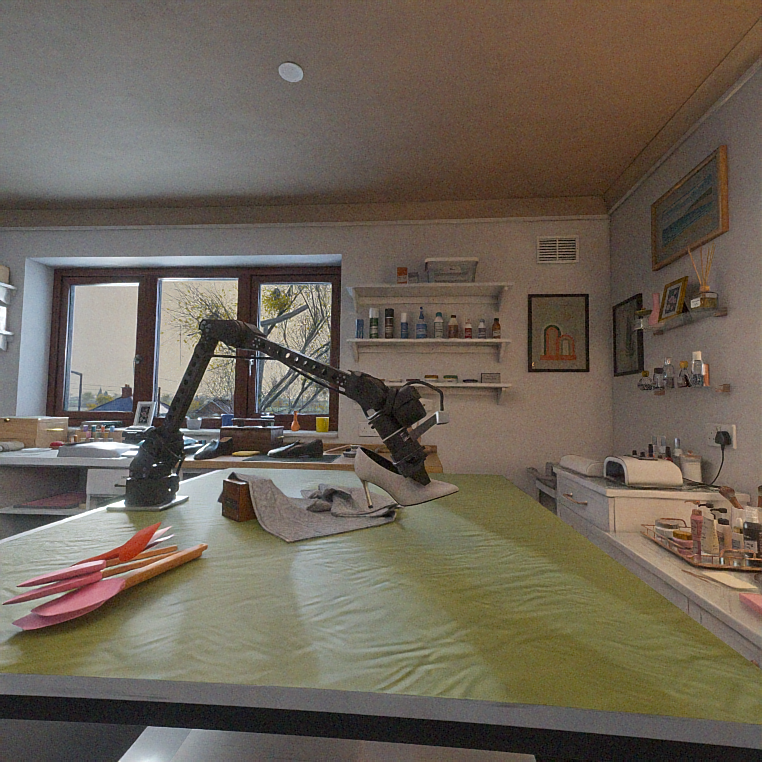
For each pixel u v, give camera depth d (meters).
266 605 0.598
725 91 1.600
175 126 1.918
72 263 2.951
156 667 0.458
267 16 1.376
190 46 1.496
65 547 0.834
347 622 0.554
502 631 0.538
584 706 0.408
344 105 1.763
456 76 1.604
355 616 0.570
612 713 0.403
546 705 0.408
